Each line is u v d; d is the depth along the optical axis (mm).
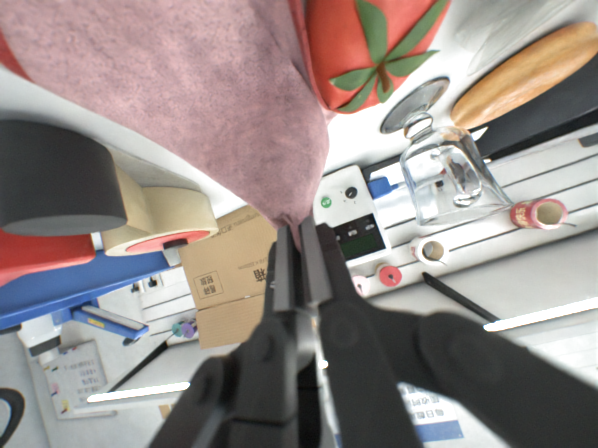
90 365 826
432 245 471
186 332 584
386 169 229
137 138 76
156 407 745
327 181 252
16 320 244
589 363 417
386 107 131
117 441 808
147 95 55
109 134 69
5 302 128
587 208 406
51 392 910
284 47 56
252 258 265
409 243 499
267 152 55
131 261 232
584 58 99
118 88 50
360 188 242
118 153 78
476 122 156
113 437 814
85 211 54
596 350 414
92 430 851
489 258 454
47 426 946
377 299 508
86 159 59
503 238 447
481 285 388
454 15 72
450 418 488
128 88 52
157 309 706
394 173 253
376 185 239
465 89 145
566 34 97
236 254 272
